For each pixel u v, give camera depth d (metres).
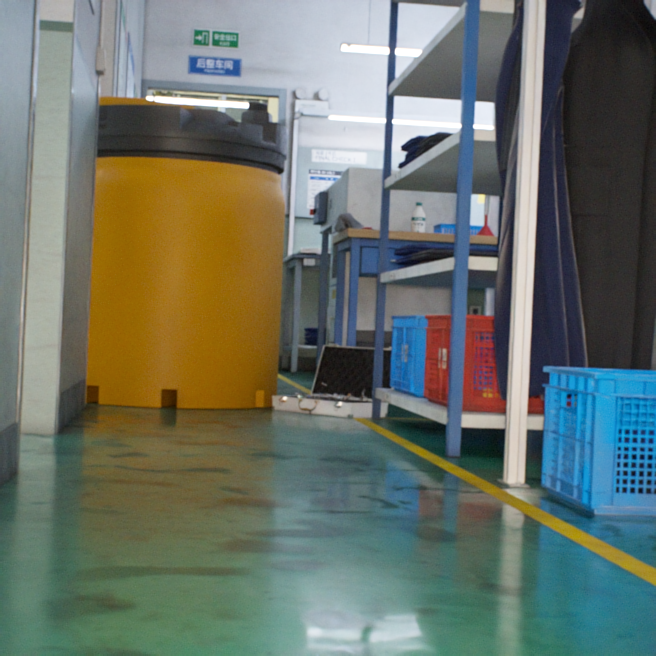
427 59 4.203
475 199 9.894
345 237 6.123
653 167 3.172
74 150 3.953
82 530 2.054
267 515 2.304
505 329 3.192
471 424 3.541
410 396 4.382
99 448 3.347
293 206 9.707
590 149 3.203
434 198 6.703
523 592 1.715
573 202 3.221
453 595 1.675
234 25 9.691
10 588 1.597
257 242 5.165
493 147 3.666
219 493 2.571
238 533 2.093
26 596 1.556
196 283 4.999
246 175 5.135
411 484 2.866
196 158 5.030
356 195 6.652
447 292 6.713
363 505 2.491
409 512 2.423
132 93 7.970
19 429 2.776
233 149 5.072
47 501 2.355
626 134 3.170
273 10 9.727
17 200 2.622
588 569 1.908
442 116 9.892
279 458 3.298
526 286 2.935
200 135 4.998
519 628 1.503
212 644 1.365
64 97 3.699
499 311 3.175
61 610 1.491
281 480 2.819
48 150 3.694
